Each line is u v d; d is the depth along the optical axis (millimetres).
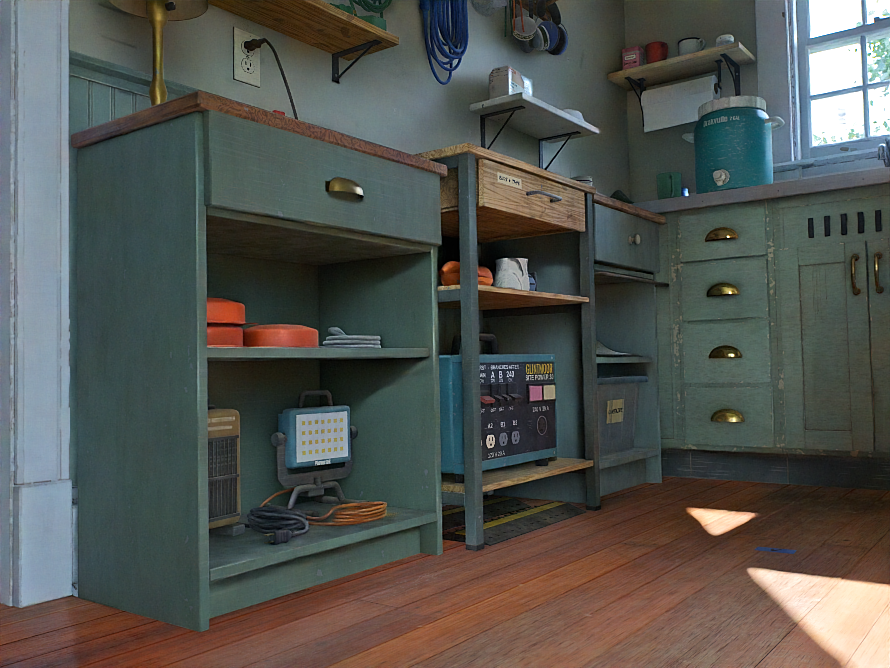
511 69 2466
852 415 2348
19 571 1354
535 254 2362
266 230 1398
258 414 1730
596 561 1592
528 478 1882
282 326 1451
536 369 2005
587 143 3129
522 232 2211
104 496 1364
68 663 1091
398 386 1738
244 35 1806
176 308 1258
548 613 1267
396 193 1578
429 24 2358
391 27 2221
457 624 1222
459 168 1746
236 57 1786
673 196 2710
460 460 1754
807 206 2451
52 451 1413
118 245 1356
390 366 1753
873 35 2945
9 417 1378
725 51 3009
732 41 3053
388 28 2211
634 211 2449
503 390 1872
